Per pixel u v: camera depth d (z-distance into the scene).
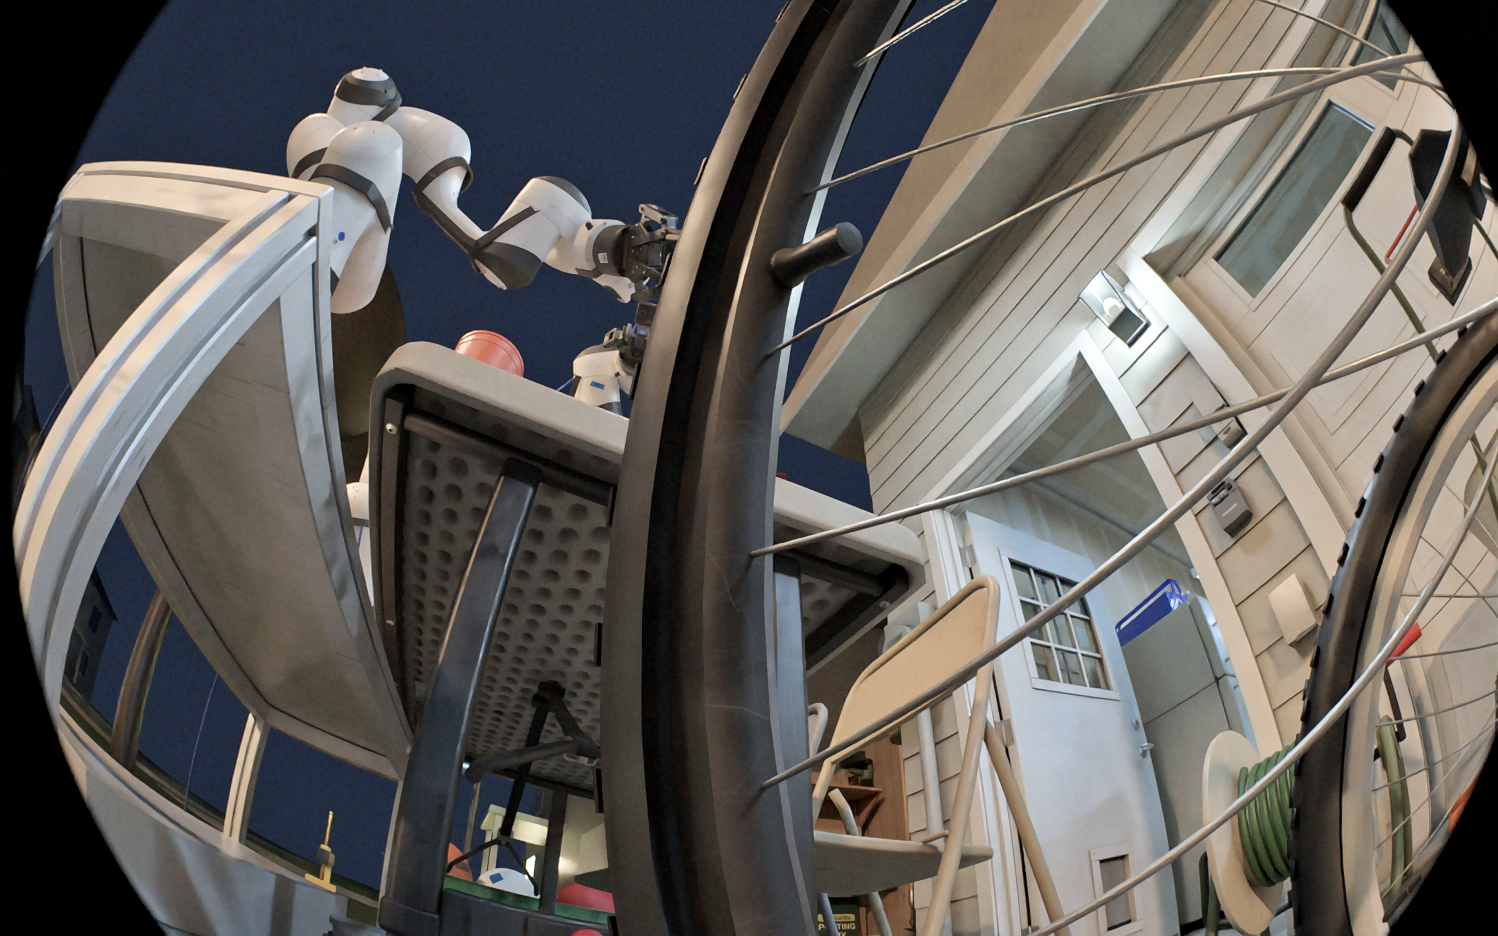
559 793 1.291
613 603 0.173
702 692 0.147
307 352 0.286
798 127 0.199
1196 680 2.258
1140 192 1.932
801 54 0.247
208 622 0.586
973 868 1.607
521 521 0.492
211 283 0.167
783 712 0.496
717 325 0.197
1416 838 0.387
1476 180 0.127
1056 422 3.571
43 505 0.069
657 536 0.221
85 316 0.225
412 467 0.577
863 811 3.404
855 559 0.677
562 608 0.768
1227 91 1.507
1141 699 2.509
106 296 0.229
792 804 0.438
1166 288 1.699
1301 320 1.295
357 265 0.574
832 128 0.201
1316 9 0.935
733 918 0.111
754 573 0.164
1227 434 1.338
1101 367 1.919
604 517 0.629
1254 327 1.477
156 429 0.146
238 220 0.195
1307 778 0.215
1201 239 1.725
